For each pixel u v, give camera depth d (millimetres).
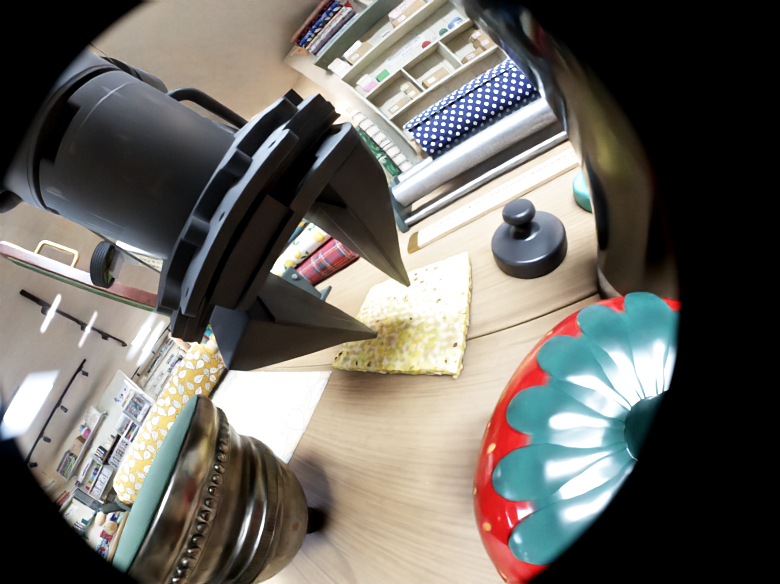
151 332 3944
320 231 342
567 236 63
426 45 524
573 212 61
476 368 81
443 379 93
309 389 181
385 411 106
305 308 83
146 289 2499
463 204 197
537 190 100
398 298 164
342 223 71
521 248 81
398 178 358
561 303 55
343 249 337
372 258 95
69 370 949
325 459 104
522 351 64
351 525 54
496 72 88
